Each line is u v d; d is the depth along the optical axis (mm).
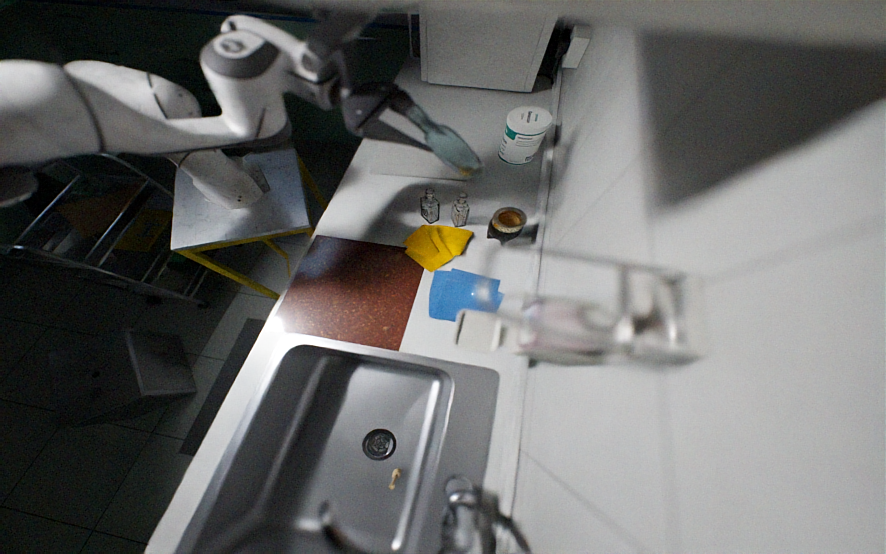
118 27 1603
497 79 1034
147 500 1270
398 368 829
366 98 485
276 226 832
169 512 543
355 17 372
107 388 1183
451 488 510
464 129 998
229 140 505
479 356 661
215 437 597
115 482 1300
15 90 313
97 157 2069
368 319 702
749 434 174
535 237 757
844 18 118
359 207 855
